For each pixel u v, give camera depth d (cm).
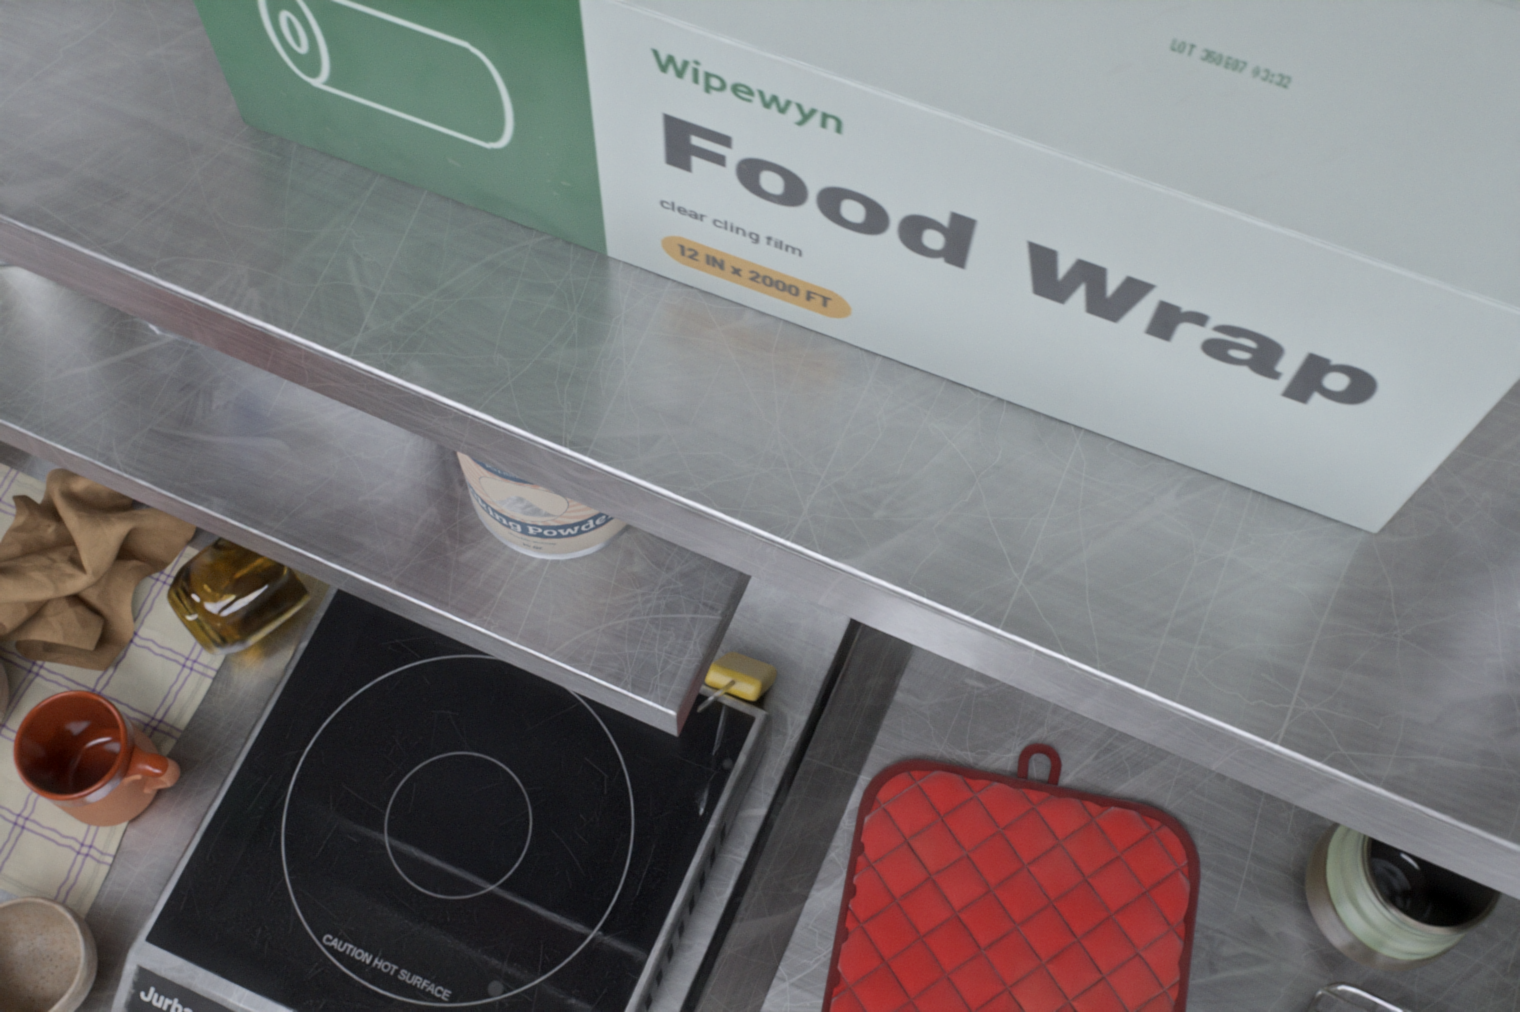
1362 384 43.2
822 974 99.8
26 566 137.2
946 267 45.7
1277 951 100.5
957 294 46.7
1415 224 39.2
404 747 128.6
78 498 141.6
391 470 87.7
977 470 50.0
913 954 99.1
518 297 51.8
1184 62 40.7
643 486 49.9
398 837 126.3
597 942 123.8
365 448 88.1
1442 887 100.0
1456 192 39.5
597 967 123.2
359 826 126.5
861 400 50.8
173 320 54.2
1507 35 41.0
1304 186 39.5
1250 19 41.1
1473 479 50.1
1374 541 49.4
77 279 54.6
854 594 50.3
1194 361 45.2
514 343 51.3
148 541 144.4
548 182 49.8
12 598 135.7
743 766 128.9
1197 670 48.0
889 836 101.4
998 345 48.2
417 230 52.6
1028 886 100.5
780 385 50.9
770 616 143.1
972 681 106.0
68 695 130.0
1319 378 43.7
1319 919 98.0
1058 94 40.3
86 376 89.3
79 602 140.9
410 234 52.5
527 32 43.6
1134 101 40.3
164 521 141.2
